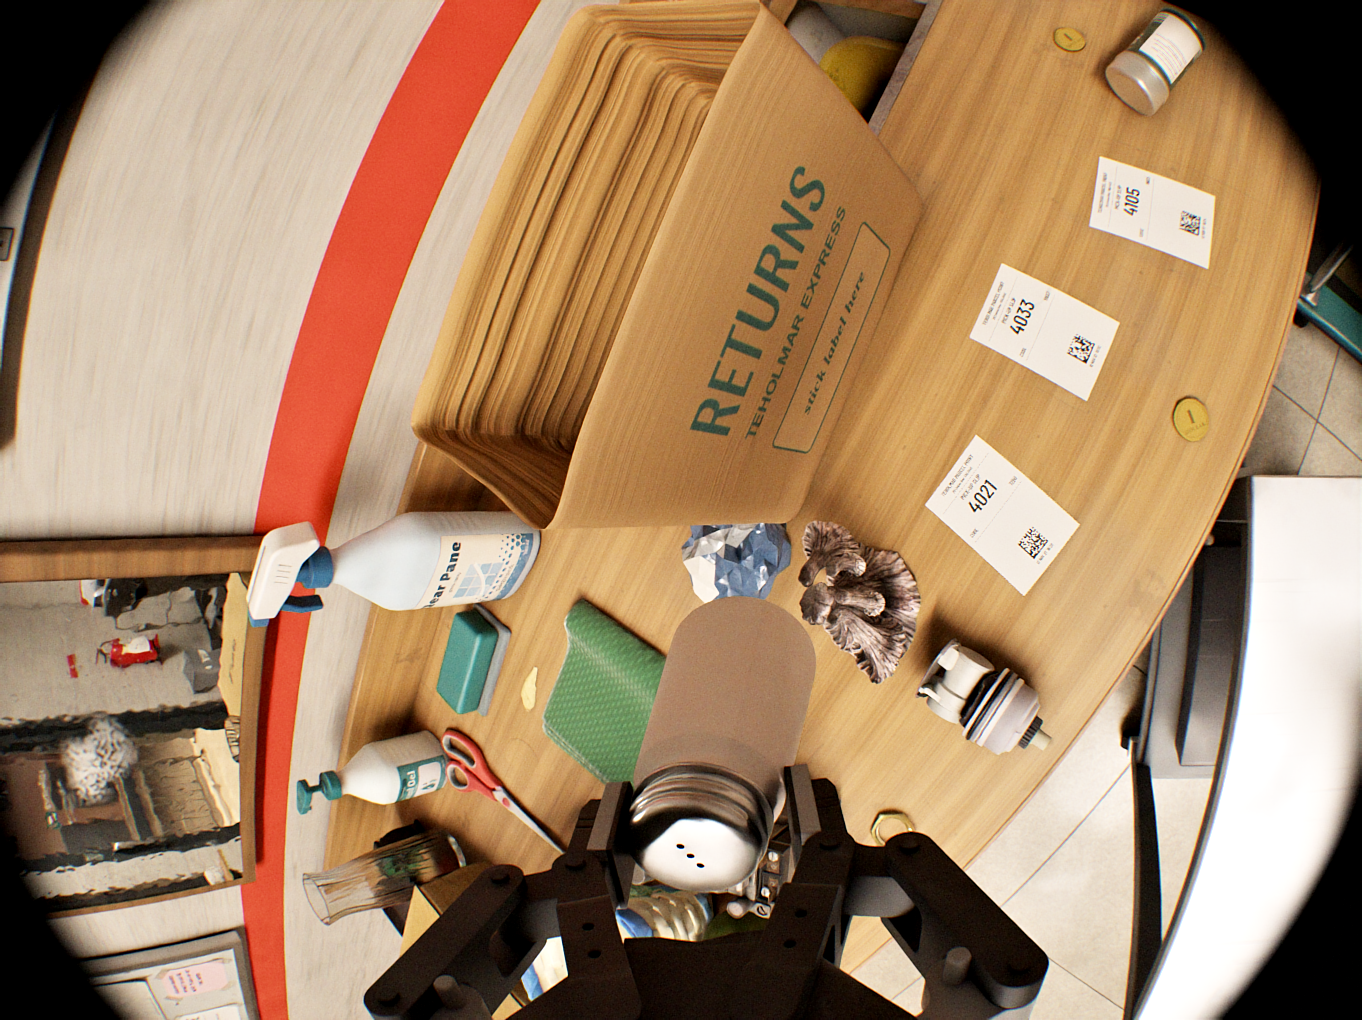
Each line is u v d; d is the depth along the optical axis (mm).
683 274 273
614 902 155
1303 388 760
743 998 92
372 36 349
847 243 359
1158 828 929
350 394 526
